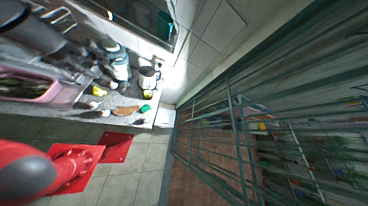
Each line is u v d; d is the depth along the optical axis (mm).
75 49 206
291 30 366
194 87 1077
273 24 399
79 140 996
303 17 333
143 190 1116
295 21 346
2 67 408
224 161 1932
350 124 1000
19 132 827
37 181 248
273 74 771
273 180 2319
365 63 606
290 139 2263
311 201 1706
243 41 535
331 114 239
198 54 635
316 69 685
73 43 198
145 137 1333
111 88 657
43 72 508
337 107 1287
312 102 1203
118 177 1046
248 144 480
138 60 733
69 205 825
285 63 656
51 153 445
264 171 2538
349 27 434
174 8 414
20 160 232
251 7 396
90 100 573
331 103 289
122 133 1202
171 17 403
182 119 1771
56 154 446
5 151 227
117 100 650
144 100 749
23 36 146
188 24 469
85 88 580
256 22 444
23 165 231
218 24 458
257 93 1095
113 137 1141
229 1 384
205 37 523
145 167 1207
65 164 374
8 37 142
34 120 892
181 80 951
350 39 481
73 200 844
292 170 2106
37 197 278
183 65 746
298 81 830
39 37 157
